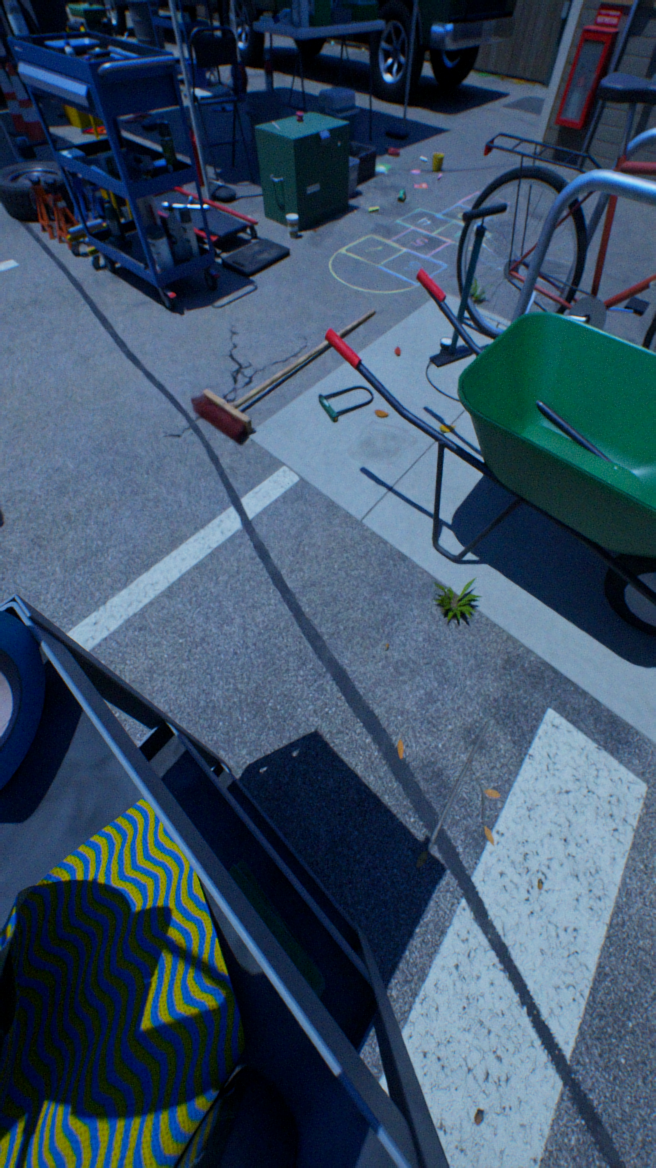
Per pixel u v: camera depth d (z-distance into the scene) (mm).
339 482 1593
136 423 1748
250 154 3895
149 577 1338
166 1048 208
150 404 1820
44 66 1717
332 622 1272
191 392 1876
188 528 1452
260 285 2464
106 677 454
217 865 262
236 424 1678
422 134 4509
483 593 1343
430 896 916
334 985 491
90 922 250
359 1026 470
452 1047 792
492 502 1563
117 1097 196
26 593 1291
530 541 1467
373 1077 221
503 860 956
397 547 1433
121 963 234
